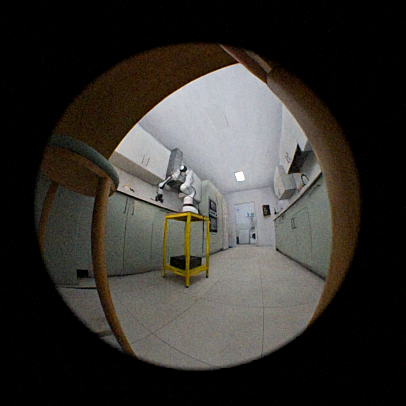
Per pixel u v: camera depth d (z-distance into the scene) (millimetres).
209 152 2619
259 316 318
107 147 374
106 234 708
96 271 135
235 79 834
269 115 1326
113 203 810
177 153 2420
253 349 125
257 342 154
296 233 1031
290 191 1961
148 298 520
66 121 137
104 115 214
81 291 285
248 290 649
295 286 479
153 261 1108
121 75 104
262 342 145
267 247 3189
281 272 848
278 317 257
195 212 1146
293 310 254
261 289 616
